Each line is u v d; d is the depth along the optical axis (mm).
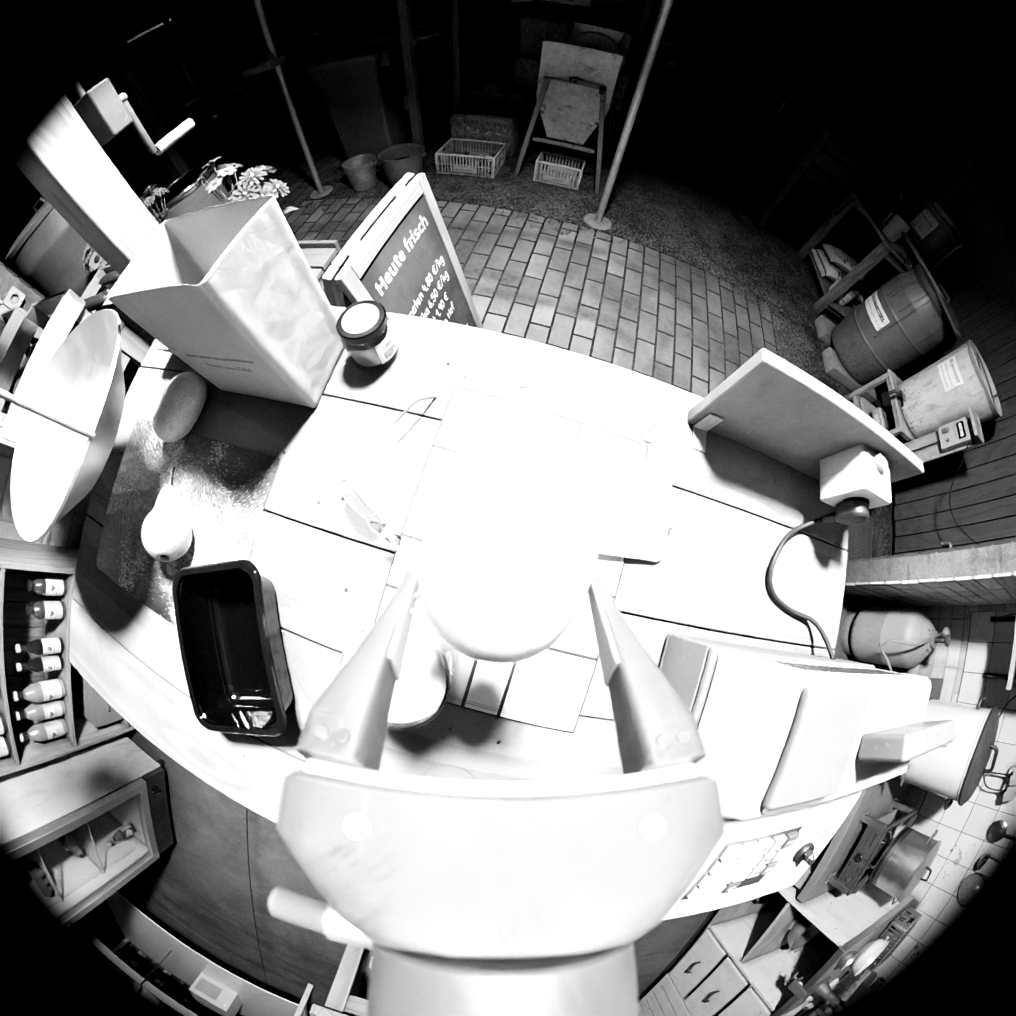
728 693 221
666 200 1719
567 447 119
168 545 281
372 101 1074
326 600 334
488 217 1557
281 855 937
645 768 72
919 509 1158
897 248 838
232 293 185
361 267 578
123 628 300
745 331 1525
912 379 948
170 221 173
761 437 358
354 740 73
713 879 179
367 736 76
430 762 310
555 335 1421
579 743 322
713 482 381
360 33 1567
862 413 248
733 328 1520
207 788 966
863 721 160
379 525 351
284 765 295
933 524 1042
